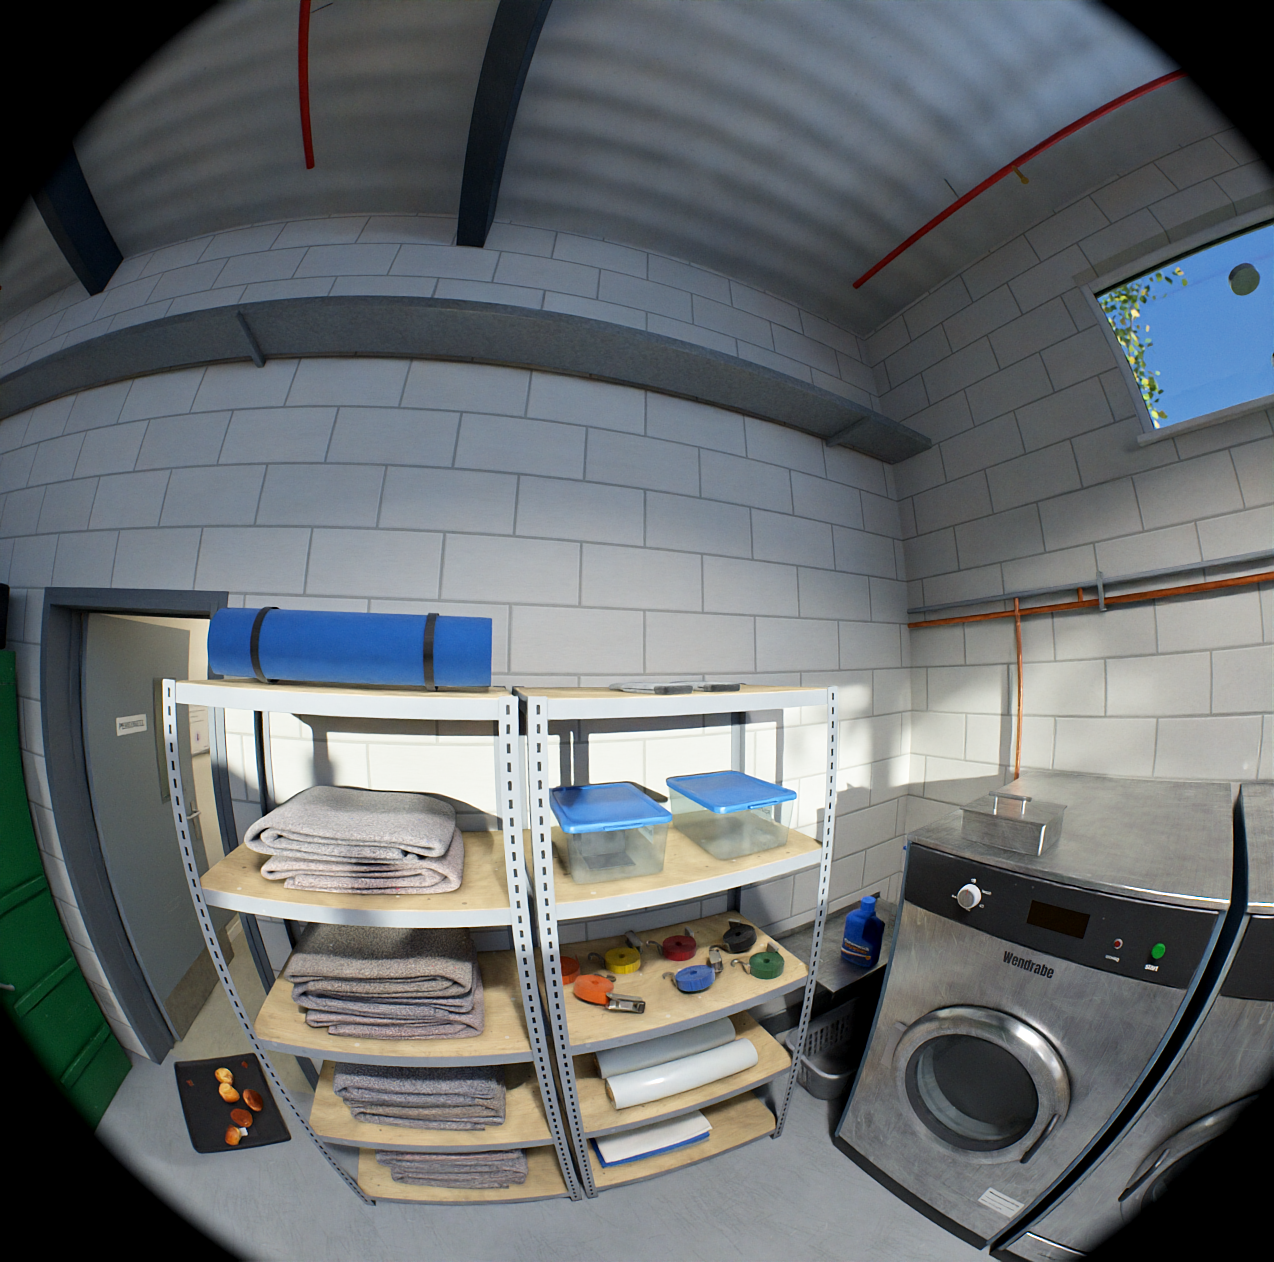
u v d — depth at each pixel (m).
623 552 1.489
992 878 0.736
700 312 1.736
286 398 1.068
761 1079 0.956
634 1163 0.815
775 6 0.415
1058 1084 0.335
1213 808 0.497
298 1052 0.503
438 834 0.864
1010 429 1.445
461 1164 0.603
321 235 1.085
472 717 0.805
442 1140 0.589
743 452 1.726
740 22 0.505
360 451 1.176
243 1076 0.662
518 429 1.385
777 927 1.589
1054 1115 0.283
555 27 0.514
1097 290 0.928
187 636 1.628
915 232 1.223
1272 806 0.309
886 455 2.003
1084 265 0.887
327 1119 0.497
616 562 1.476
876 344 2.119
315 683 0.971
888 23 0.369
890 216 1.299
